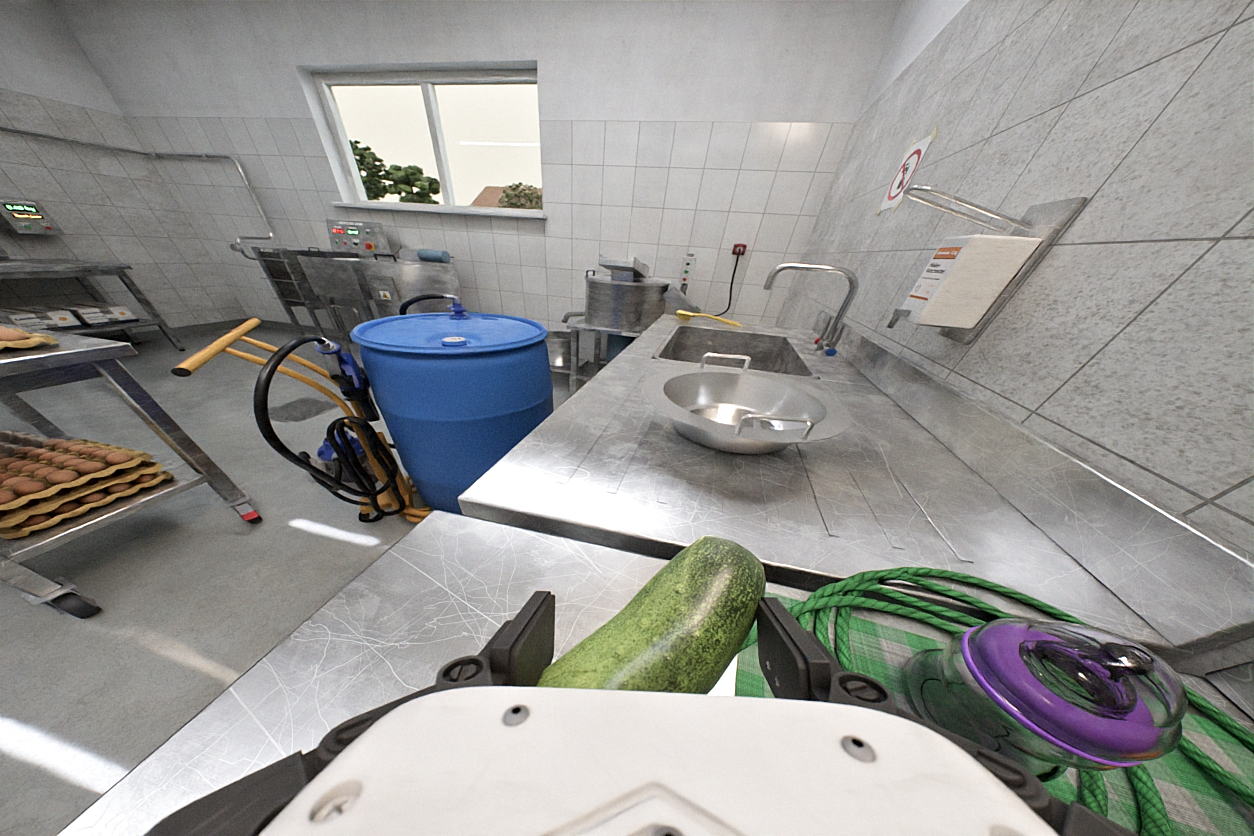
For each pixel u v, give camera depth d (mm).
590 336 2838
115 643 869
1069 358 430
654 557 325
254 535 1198
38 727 720
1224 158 338
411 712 60
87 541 1133
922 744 53
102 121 2516
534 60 1897
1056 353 448
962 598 297
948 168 808
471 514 392
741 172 1984
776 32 1641
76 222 2521
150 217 2832
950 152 818
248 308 3516
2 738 701
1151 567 298
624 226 2289
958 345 624
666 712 59
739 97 1801
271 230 2866
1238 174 325
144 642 876
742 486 431
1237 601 251
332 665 226
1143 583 301
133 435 1692
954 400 571
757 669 239
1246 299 299
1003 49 723
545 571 301
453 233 2574
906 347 783
